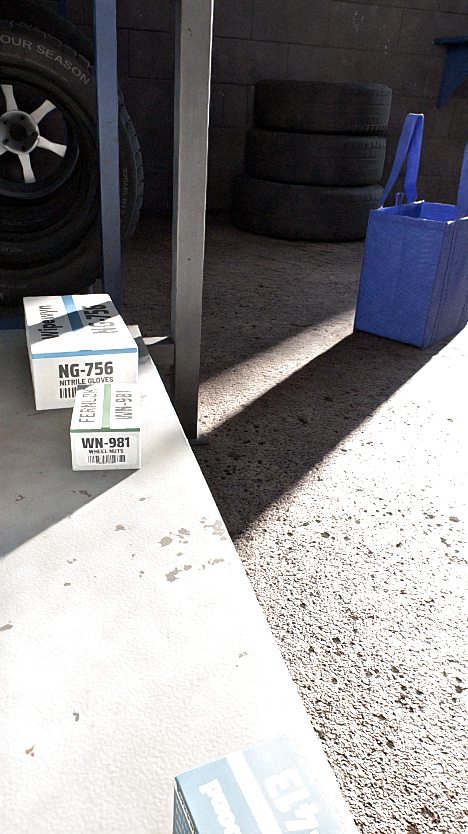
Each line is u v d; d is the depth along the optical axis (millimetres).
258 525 961
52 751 387
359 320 1776
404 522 989
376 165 2914
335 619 795
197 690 432
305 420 1285
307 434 1232
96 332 832
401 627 789
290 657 736
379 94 2782
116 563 543
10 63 1389
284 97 2765
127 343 802
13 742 390
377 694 697
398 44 3365
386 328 1731
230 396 1368
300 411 1321
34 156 3141
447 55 3449
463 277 1714
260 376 1476
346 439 1222
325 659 737
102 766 380
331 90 2697
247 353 1604
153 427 767
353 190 2855
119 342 804
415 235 1595
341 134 2804
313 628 779
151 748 392
